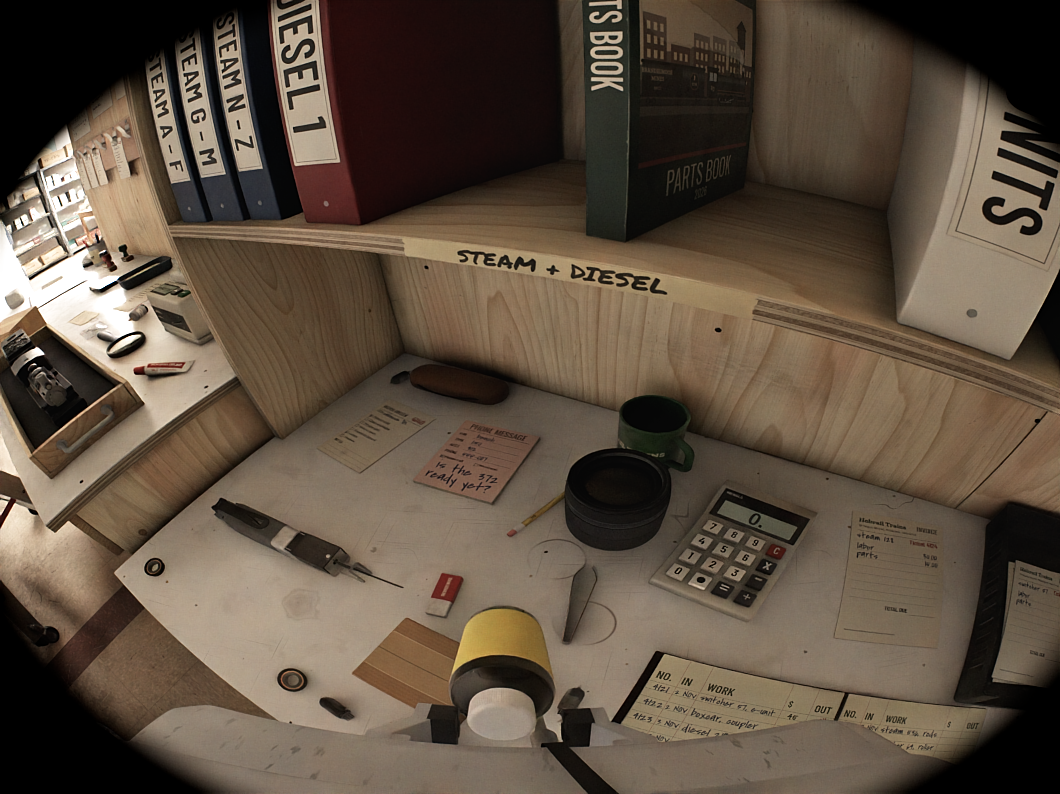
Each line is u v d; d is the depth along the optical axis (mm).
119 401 540
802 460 661
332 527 595
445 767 94
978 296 167
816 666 425
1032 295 150
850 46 255
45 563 1185
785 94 327
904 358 202
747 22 238
